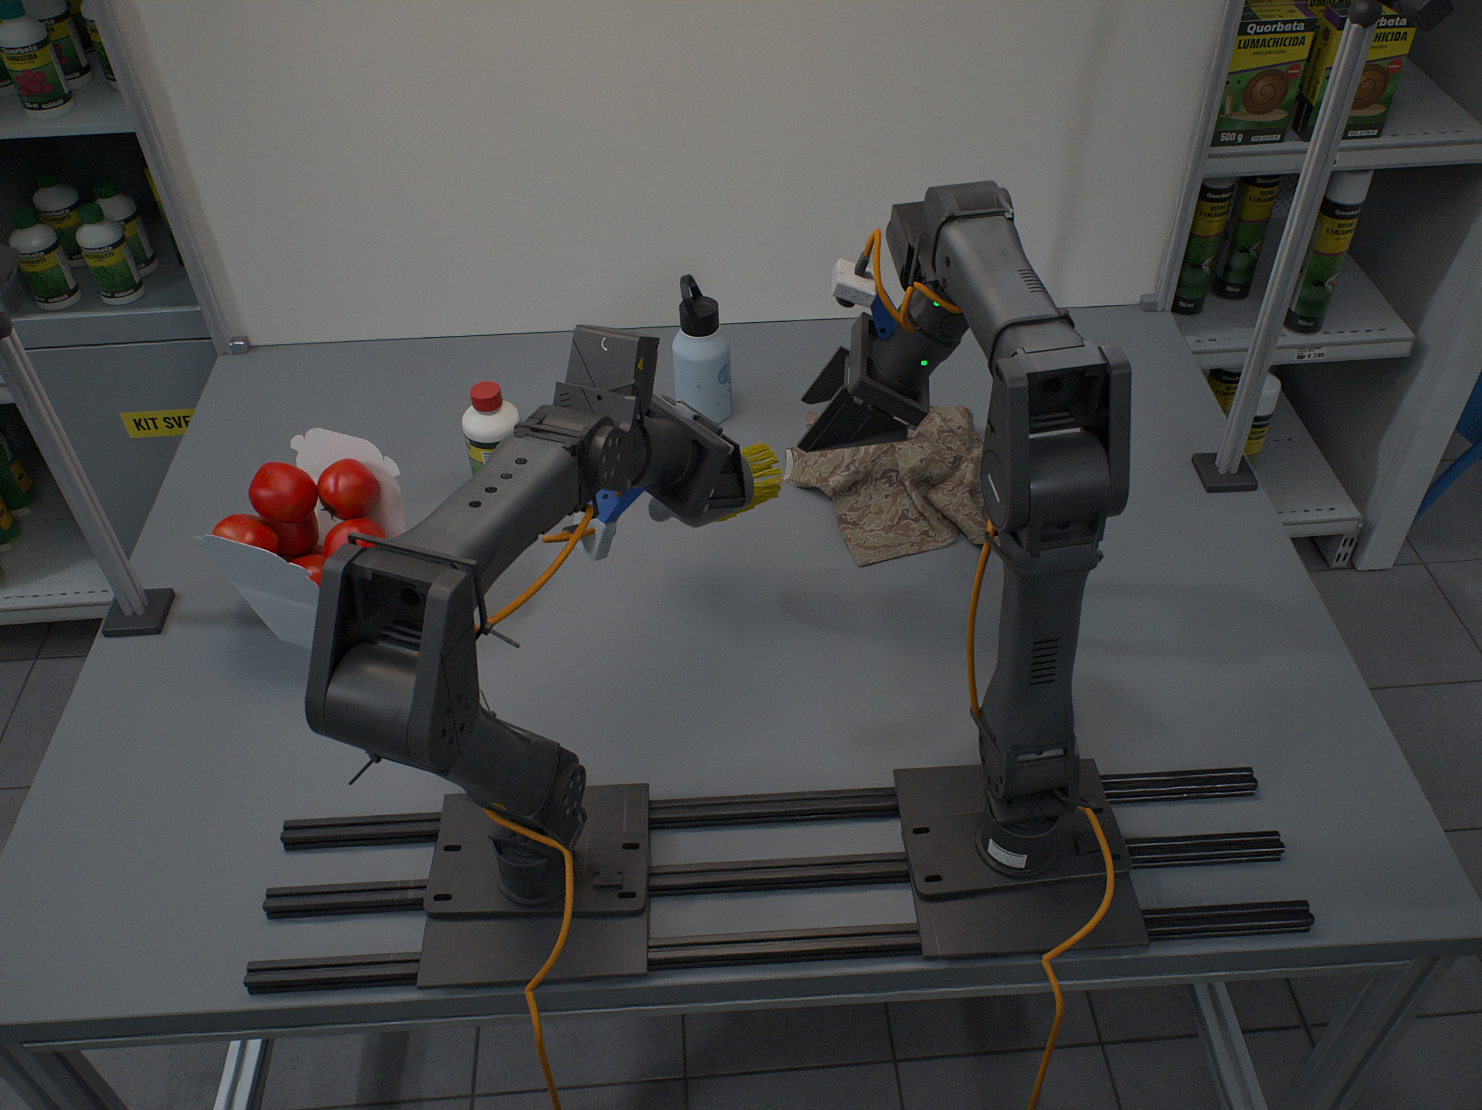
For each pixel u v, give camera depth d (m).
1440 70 2.121
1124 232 1.689
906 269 1.090
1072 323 0.886
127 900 1.117
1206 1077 1.787
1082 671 1.286
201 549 1.444
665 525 1.457
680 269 1.692
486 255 1.663
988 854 1.083
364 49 1.473
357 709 0.759
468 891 1.076
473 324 1.734
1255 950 1.063
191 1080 1.813
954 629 1.331
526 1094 1.789
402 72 1.493
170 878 1.133
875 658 1.304
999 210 0.974
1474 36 2.026
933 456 1.430
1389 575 2.495
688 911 1.098
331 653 0.762
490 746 0.875
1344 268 2.344
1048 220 1.671
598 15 1.460
